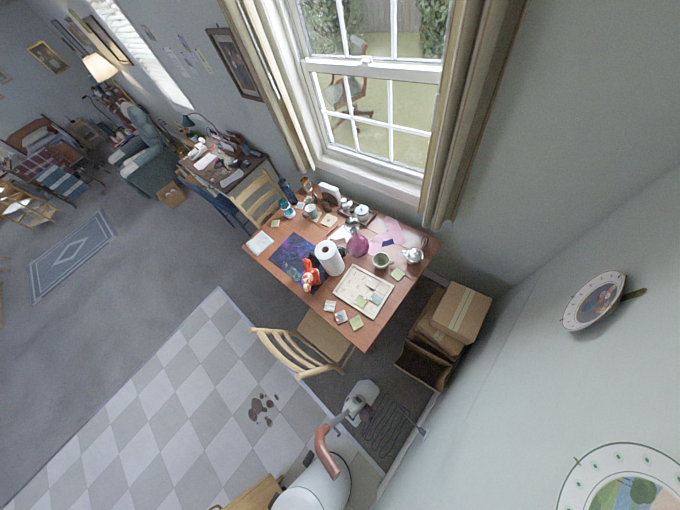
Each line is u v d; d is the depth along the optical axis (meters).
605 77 0.521
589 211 0.756
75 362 2.456
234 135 2.183
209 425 1.802
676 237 0.418
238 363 1.995
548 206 0.831
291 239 1.577
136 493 1.695
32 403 2.331
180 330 2.321
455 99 0.626
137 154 3.539
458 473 0.637
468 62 0.562
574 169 0.693
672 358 0.301
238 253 2.654
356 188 1.615
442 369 1.515
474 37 0.521
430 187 0.924
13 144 4.786
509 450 0.495
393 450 1.453
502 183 0.878
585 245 0.756
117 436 1.942
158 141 3.298
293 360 1.889
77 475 1.865
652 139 0.546
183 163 2.524
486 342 1.155
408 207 1.388
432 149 0.875
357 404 1.234
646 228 0.513
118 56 2.924
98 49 3.296
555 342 0.579
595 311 0.484
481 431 0.659
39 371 2.520
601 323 0.465
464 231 1.227
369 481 1.409
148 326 2.451
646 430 0.280
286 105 1.229
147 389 2.089
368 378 1.688
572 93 0.574
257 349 2.015
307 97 1.308
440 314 1.214
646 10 0.429
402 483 1.053
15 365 2.658
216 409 1.849
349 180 1.593
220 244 2.806
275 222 1.685
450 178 0.832
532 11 0.516
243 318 2.203
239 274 2.493
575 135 0.632
